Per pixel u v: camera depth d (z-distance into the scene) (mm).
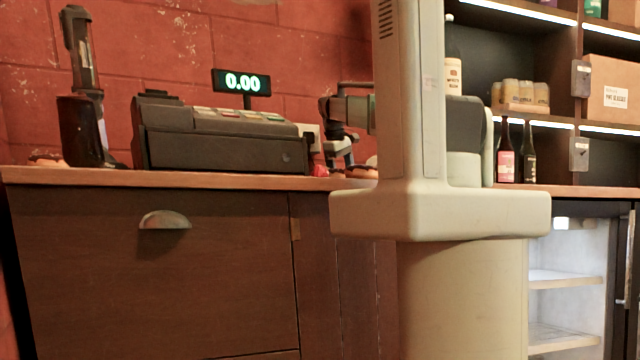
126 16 1699
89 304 1283
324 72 2017
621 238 2102
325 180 1478
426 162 964
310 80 1998
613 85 2363
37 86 1624
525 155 2057
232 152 1435
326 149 1925
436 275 1091
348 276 1583
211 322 1422
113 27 1688
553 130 2386
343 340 1610
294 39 1947
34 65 1612
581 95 2242
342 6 2008
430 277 1096
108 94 1711
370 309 1635
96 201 1255
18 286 1388
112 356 1325
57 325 1259
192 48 1800
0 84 1583
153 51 1749
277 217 1457
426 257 1091
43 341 1252
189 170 1405
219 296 1420
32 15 1591
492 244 1084
